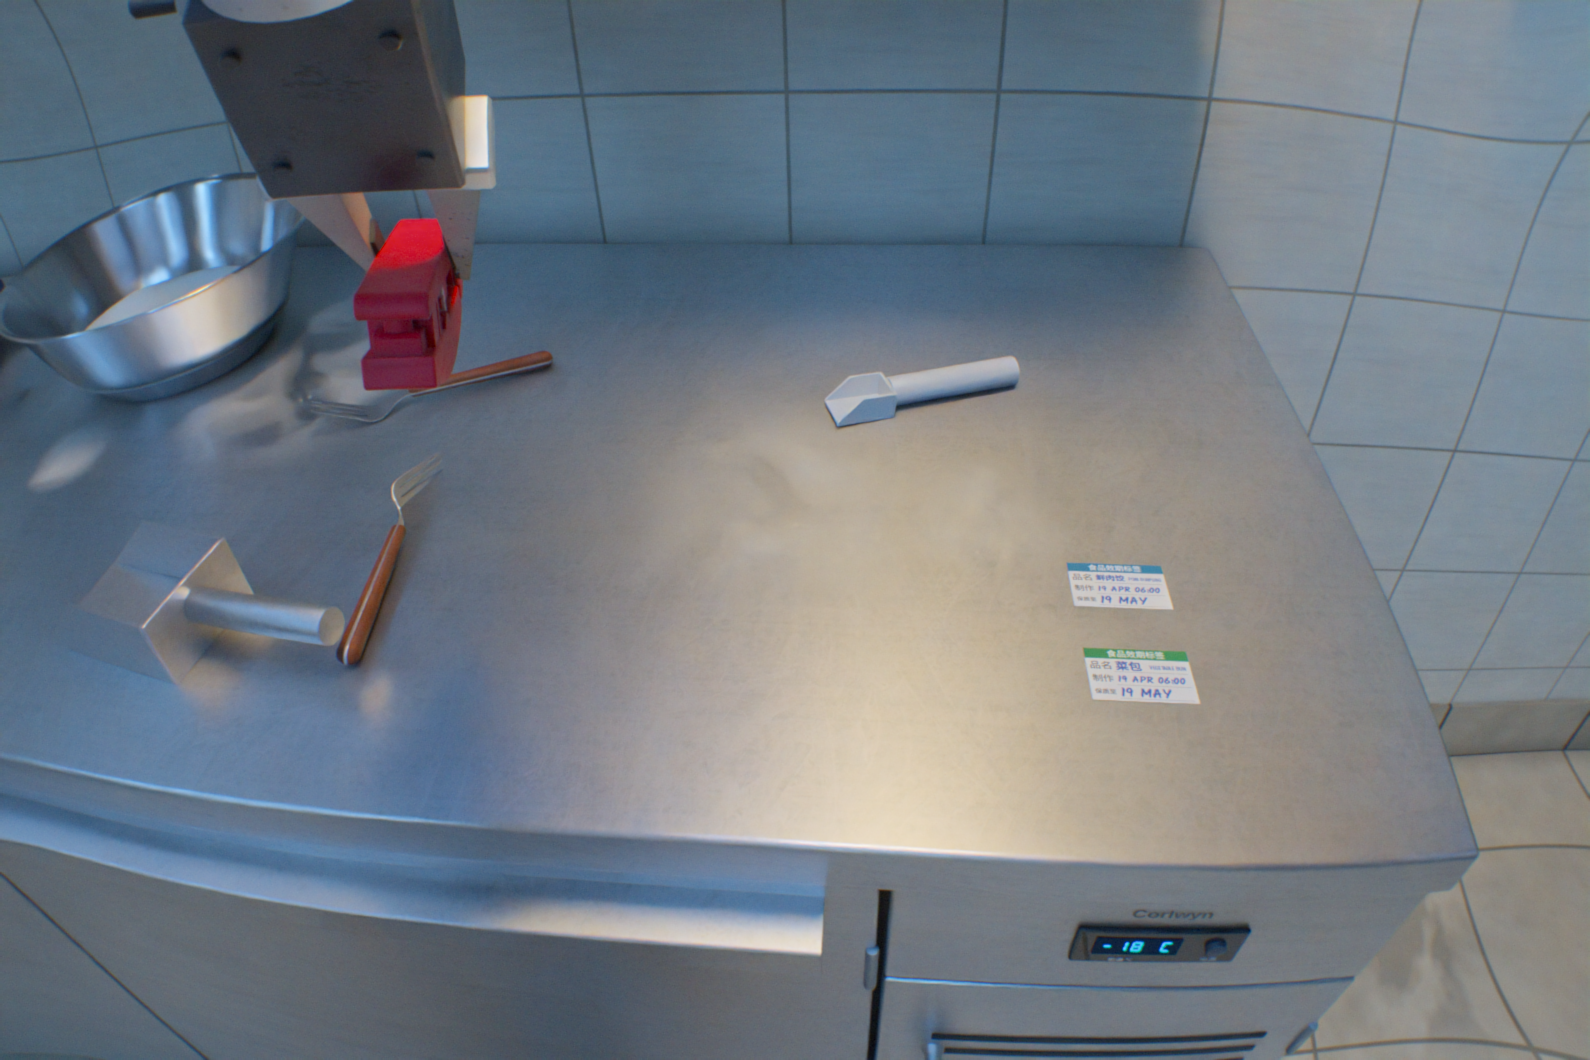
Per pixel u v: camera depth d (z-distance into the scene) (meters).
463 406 0.819
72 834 0.581
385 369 0.329
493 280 0.991
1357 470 1.158
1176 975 0.586
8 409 0.868
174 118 0.993
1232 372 0.812
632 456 0.757
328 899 0.554
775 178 0.994
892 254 0.999
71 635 0.604
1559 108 0.840
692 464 0.746
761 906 0.544
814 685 0.578
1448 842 0.473
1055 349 0.849
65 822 0.588
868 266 0.981
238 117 0.261
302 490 0.742
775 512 0.699
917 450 0.748
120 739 0.564
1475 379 1.053
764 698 0.573
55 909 0.737
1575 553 1.200
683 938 0.532
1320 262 0.992
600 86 0.949
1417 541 1.219
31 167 1.034
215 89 0.247
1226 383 0.800
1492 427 1.092
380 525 0.706
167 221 0.963
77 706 0.583
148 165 1.032
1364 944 0.554
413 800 0.530
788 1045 0.695
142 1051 1.015
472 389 0.839
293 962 0.700
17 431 0.836
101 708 0.582
